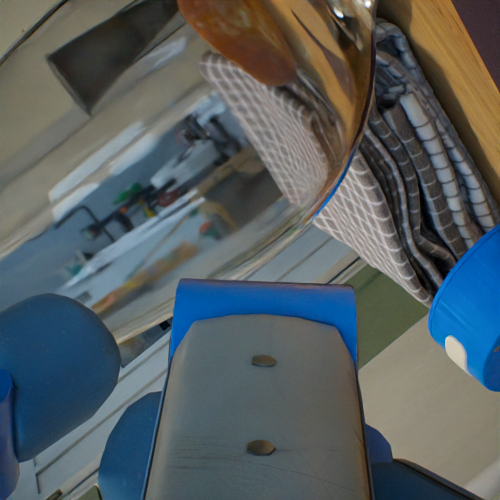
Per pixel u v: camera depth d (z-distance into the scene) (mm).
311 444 96
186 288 124
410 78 655
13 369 173
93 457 4862
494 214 717
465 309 591
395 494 151
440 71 643
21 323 180
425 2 593
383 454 159
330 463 94
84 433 5228
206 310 121
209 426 98
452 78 635
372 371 1538
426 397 1375
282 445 95
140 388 5256
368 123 650
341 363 111
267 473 91
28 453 177
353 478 93
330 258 5120
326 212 789
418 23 621
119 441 162
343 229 768
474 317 588
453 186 686
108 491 162
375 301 2030
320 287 126
